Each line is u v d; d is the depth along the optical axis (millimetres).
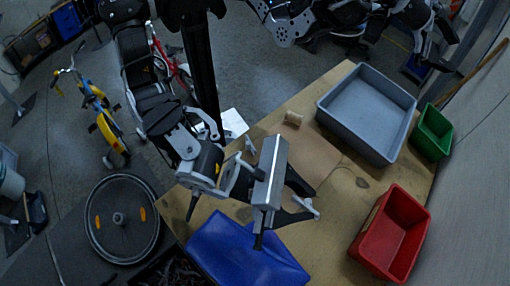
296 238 442
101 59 2153
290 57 2160
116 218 1003
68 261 868
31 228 862
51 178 1195
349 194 506
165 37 2381
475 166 339
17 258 694
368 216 460
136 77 342
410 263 328
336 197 501
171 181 1318
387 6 221
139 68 337
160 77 1901
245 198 264
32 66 2321
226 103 1725
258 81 1899
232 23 2599
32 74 2139
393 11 222
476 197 276
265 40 2344
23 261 710
